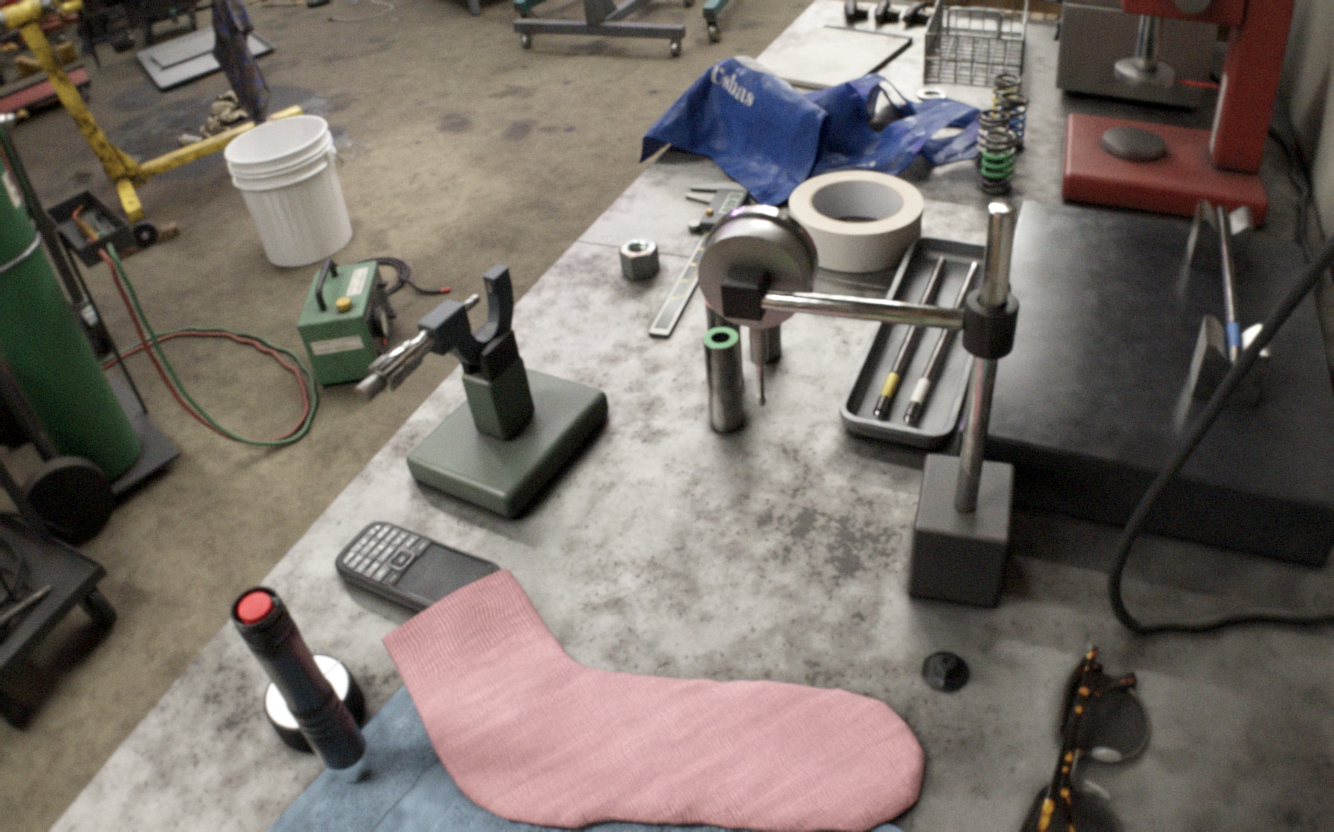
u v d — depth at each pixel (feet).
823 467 1.990
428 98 12.158
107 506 6.158
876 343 2.266
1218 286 2.114
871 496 1.913
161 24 17.708
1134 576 1.688
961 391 2.054
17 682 5.166
